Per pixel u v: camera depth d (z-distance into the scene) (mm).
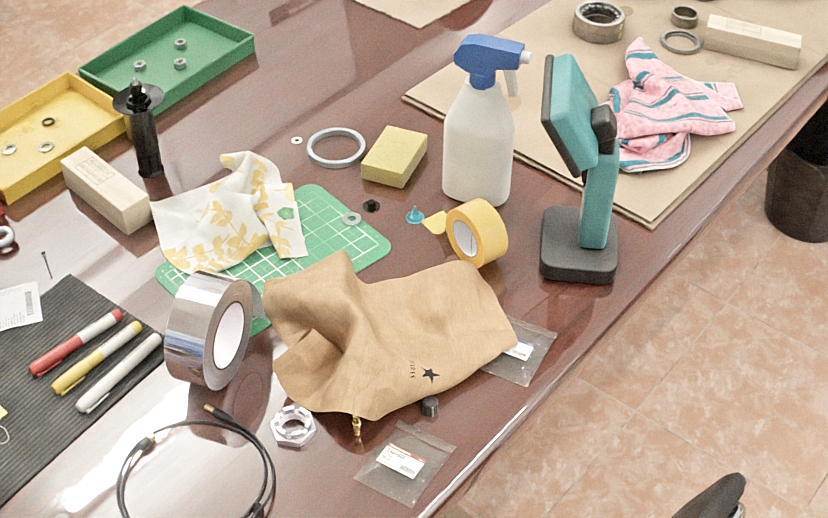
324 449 1194
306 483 1162
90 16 3179
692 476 2095
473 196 1468
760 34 1720
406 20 1794
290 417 1216
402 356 1228
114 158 1528
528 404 1250
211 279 1189
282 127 1586
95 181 1423
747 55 1742
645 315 2388
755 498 2063
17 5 3233
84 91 1623
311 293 1272
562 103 1203
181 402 1229
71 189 1479
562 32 1772
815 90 1717
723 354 2317
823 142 2620
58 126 1574
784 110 1672
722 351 2323
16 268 1368
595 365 2284
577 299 1366
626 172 1524
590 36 1744
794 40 1716
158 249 1401
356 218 1444
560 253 1381
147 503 1133
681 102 1586
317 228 1434
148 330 1299
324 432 1210
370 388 1187
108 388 1223
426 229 1444
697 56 1743
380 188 1498
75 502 1127
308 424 1194
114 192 1408
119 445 1183
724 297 2436
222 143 1557
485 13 1826
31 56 3026
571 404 2210
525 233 1446
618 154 1289
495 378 1273
